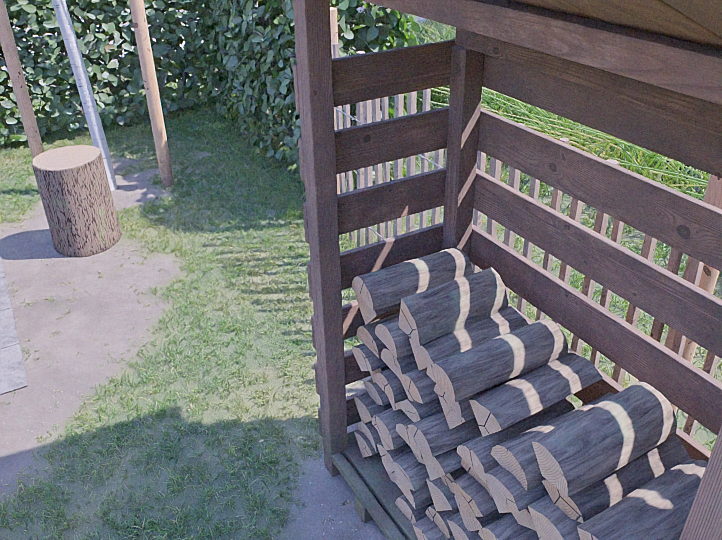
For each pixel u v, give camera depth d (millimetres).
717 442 749
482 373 1396
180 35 4981
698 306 1292
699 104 1118
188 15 4715
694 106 1127
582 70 1320
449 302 1572
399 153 1718
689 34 649
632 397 1272
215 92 4765
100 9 4499
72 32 3511
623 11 658
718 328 1265
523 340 1458
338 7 3204
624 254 1423
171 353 2614
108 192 3323
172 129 4799
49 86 4485
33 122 3754
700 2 499
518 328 1606
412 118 1689
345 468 1981
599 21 784
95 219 3252
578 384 1425
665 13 590
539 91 1510
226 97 4864
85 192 3170
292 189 3902
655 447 1276
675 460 1268
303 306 2867
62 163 3136
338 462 2002
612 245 1448
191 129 4754
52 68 4431
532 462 1281
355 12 3431
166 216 3625
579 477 1158
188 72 5146
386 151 1695
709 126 1114
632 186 1354
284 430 2247
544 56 1399
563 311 1646
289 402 2349
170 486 2049
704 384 1329
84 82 3648
